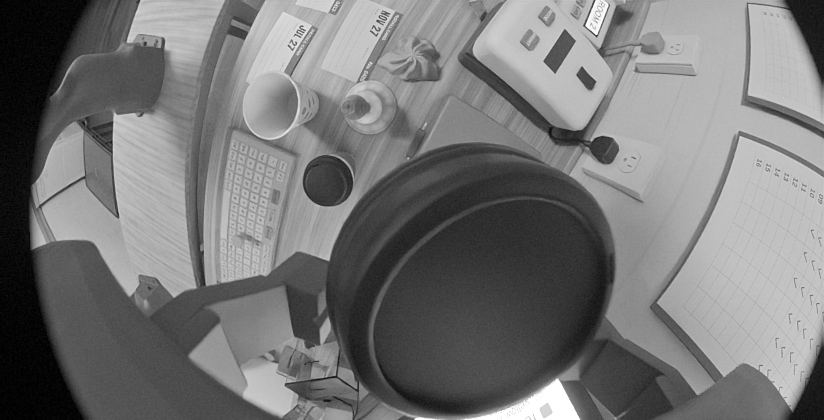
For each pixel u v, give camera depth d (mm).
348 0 247
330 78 296
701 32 134
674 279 150
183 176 304
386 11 265
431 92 331
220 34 238
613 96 313
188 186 325
